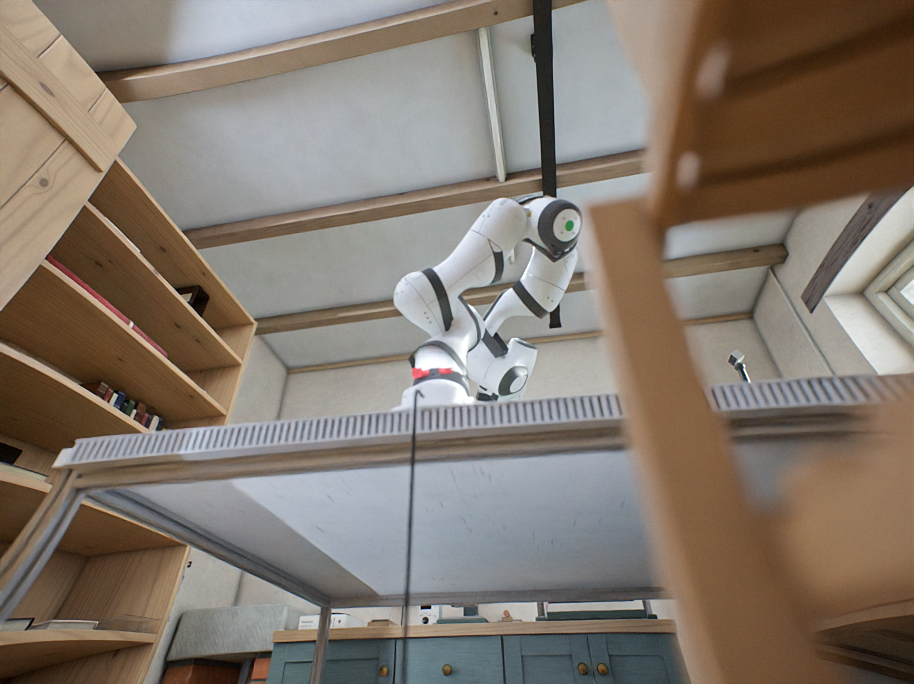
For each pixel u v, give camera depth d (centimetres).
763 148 26.5
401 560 145.2
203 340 212.7
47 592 175.4
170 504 106.2
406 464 81.9
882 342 212.8
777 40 22.7
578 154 215.3
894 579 12.4
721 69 23.4
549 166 208.6
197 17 175.3
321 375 341.3
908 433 10.9
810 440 73.9
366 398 322.2
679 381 21.2
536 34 168.5
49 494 87.4
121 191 181.1
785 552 16.5
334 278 276.3
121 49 184.8
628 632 175.2
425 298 106.4
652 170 25.4
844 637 179.0
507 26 175.5
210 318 238.6
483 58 178.5
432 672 180.7
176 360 224.6
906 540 11.8
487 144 211.4
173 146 212.7
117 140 156.3
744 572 16.8
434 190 226.4
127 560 183.0
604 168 211.8
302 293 286.3
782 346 268.3
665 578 19.4
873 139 26.6
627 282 24.9
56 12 179.9
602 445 75.9
